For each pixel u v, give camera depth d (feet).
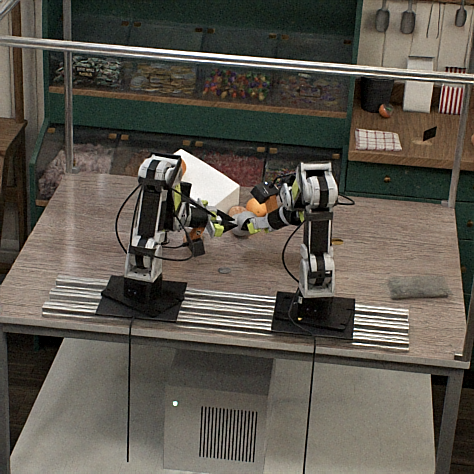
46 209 12.522
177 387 11.472
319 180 10.269
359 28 13.558
